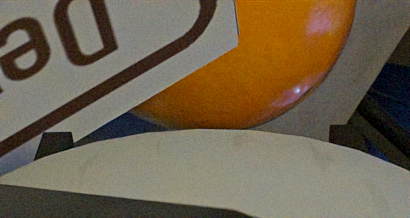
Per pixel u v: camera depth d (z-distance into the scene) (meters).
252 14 0.184
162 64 0.152
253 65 0.190
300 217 0.072
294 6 0.188
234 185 0.076
